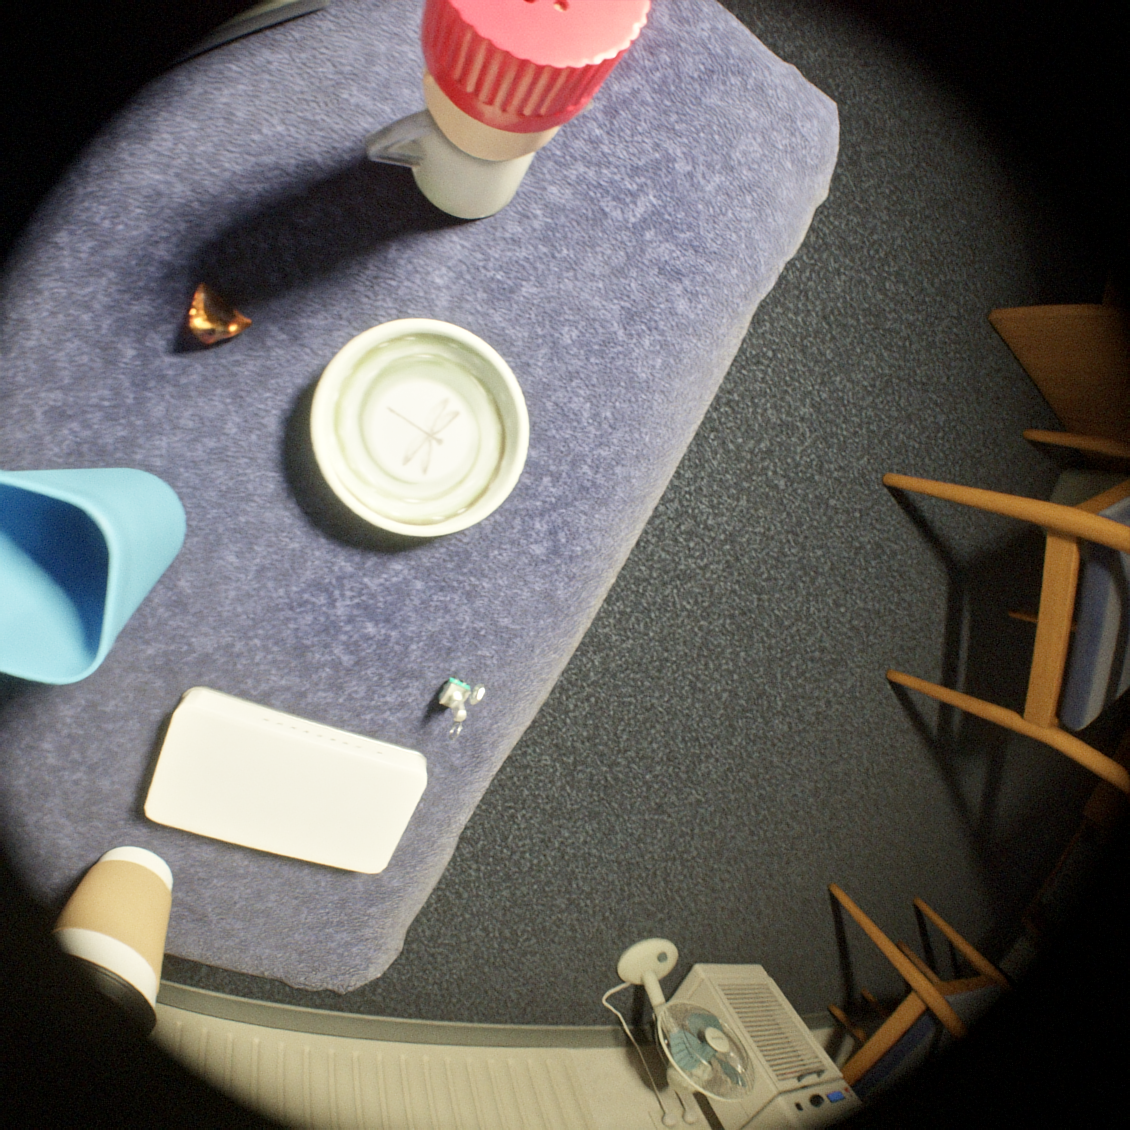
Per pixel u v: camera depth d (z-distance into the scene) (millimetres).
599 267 271
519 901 1197
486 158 188
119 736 259
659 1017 1145
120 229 205
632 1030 1444
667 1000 1470
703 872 1353
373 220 233
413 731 308
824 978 1718
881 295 1072
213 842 287
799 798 1388
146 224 208
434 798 323
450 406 257
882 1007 1749
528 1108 993
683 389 304
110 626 158
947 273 1110
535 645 315
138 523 178
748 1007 1410
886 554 1255
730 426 1044
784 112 271
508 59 121
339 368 226
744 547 1126
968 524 1324
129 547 167
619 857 1250
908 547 1273
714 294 287
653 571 1076
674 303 282
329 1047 948
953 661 1446
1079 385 1156
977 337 1182
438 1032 1203
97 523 230
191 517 245
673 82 256
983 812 1747
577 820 1182
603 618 1070
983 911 2021
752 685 1231
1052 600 888
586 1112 1029
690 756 1230
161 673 256
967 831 1745
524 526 295
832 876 1541
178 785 253
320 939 324
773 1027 1282
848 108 944
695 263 282
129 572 170
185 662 258
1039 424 1326
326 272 237
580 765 1145
